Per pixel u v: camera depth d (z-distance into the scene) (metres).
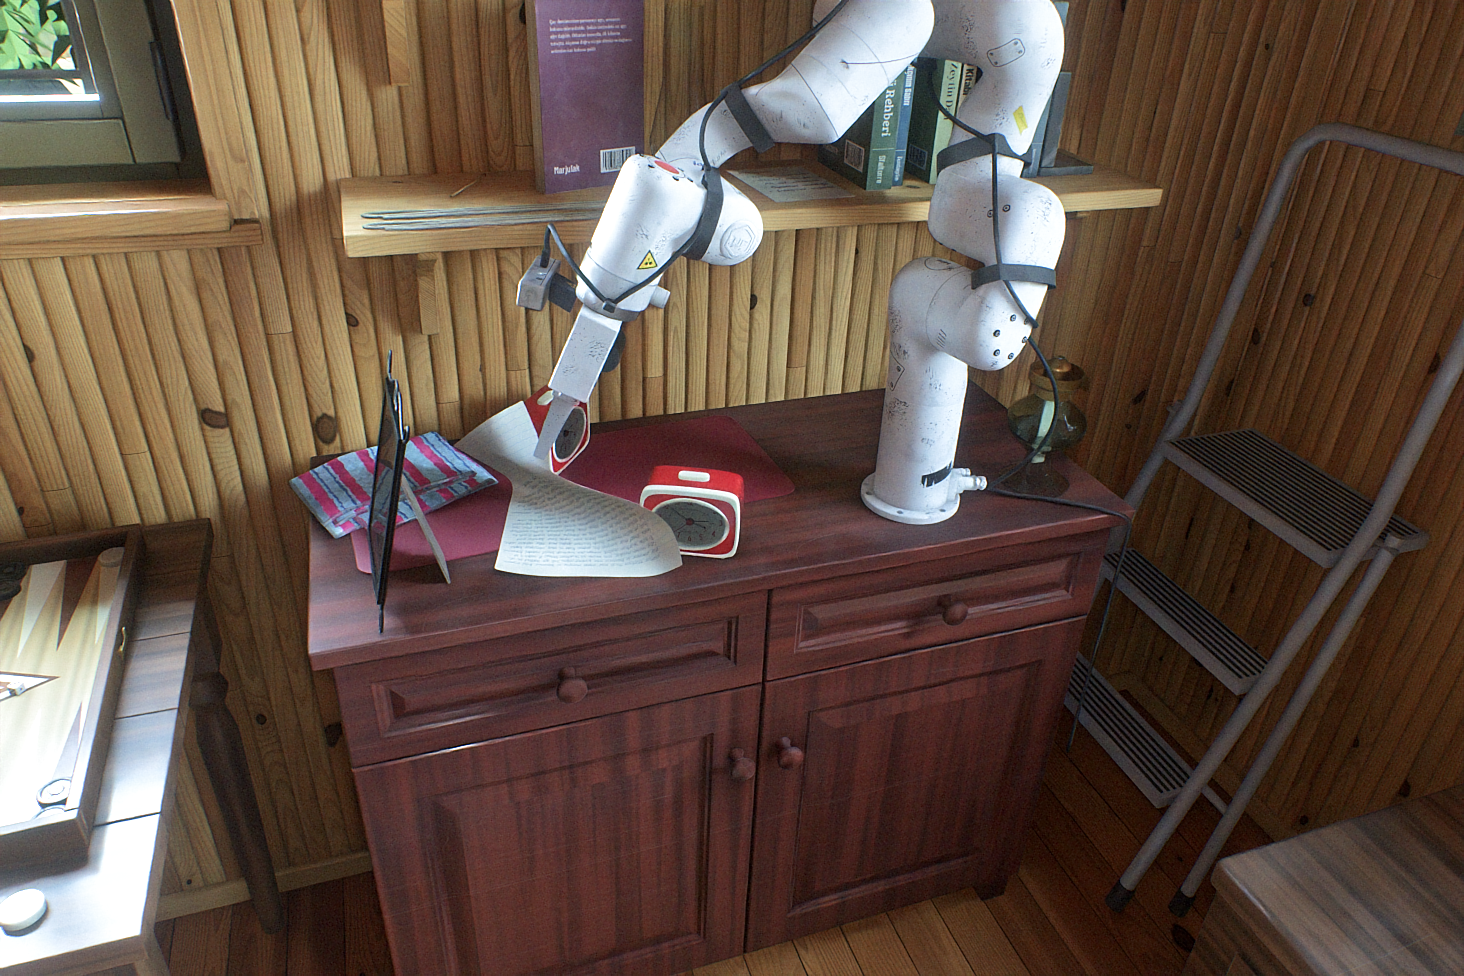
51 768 0.940
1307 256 1.654
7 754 0.952
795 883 1.505
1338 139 1.457
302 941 1.616
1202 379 1.701
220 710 1.396
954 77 1.222
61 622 1.118
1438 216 1.441
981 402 1.576
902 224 1.482
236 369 1.266
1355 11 1.517
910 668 1.345
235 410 1.290
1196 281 1.726
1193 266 1.706
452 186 1.180
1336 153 1.577
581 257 1.344
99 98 1.120
